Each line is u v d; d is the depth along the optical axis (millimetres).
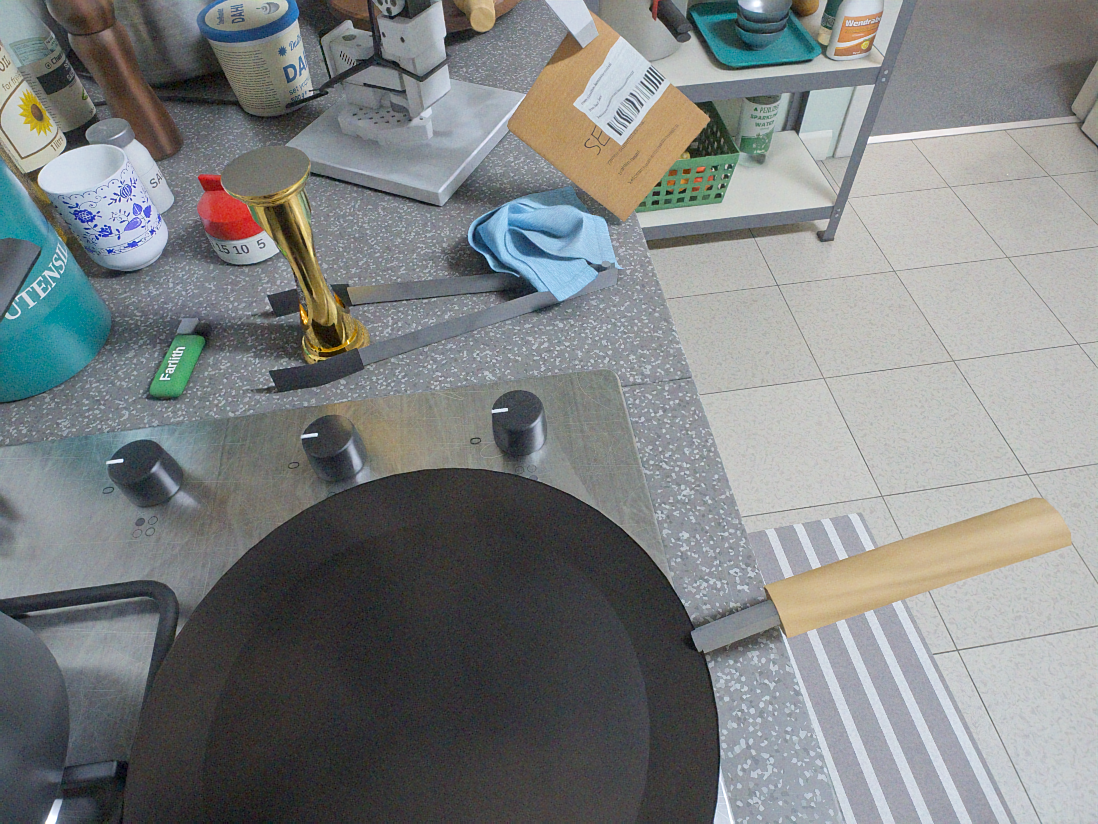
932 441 1545
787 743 351
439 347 524
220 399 500
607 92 539
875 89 1611
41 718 298
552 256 555
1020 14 2789
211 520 433
